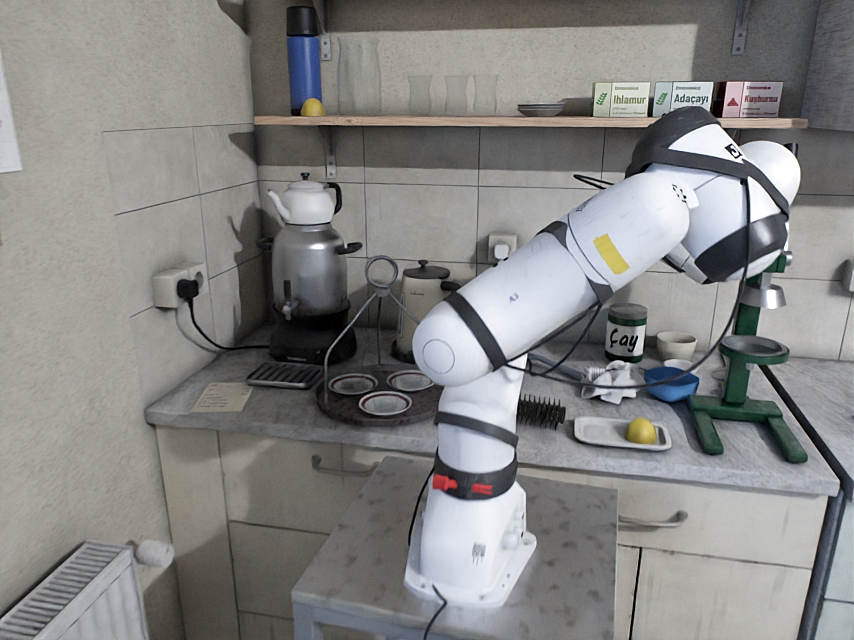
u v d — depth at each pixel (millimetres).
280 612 1473
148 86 1292
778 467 1134
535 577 905
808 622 1237
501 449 900
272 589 1456
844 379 1498
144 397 1345
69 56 1085
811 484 1104
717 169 731
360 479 1318
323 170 1732
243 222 1711
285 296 1467
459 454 900
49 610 1053
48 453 1097
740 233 724
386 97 1640
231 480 1386
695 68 1479
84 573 1068
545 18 1511
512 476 923
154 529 1410
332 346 1290
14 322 1011
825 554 1183
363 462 1304
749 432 1255
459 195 1678
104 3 1157
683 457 1166
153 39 1298
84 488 1188
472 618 833
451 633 825
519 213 1660
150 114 1304
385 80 1627
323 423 1290
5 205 981
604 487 1212
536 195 1638
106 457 1242
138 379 1322
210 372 1535
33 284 1043
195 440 1375
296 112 1560
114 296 1234
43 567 1103
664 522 1166
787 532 1165
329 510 1358
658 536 1220
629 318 1553
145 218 1310
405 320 1578
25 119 1006
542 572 915
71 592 1031
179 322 1452
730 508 1174
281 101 1698
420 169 1678
